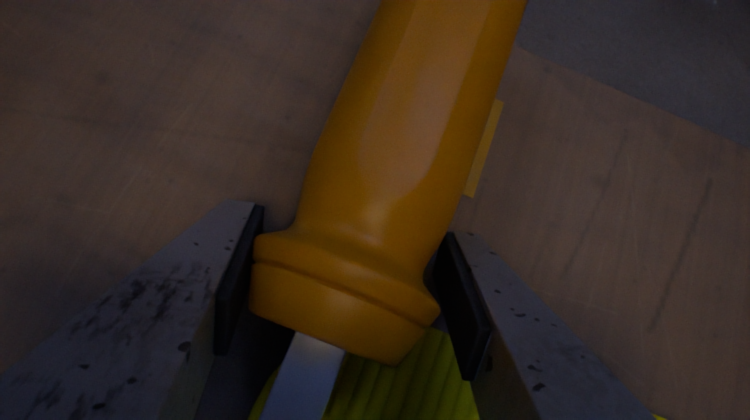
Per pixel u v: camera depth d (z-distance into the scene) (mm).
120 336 55
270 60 125
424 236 83
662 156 134
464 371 76
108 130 113
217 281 68
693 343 119
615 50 1246
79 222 106
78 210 107
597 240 123
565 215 124
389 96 83
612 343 116
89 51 119
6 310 99
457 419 101
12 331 98
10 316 98
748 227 132
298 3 132
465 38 88
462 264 89
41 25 119
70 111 113
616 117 136
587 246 122
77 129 112
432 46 86
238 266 75
